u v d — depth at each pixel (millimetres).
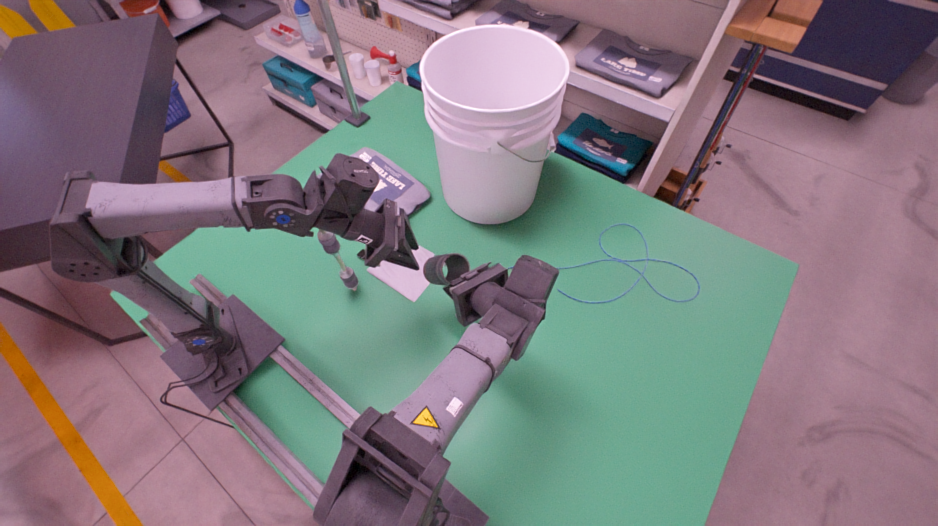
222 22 3229
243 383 843
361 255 985
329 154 1212
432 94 767
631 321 891
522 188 953
